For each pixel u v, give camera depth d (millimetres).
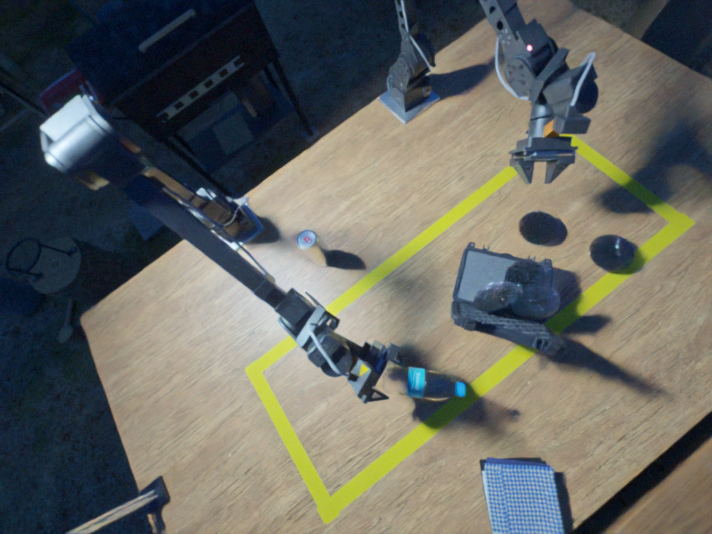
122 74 1270
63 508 1668
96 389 1845
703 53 1837
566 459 657
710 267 719
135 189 432
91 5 2428
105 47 1240
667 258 740
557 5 1024
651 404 661
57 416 1835
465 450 692
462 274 742
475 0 2268
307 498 716
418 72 843
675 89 866
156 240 2101
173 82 1385
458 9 2269
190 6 1270
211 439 792
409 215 887
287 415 779
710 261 723
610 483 633
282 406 787
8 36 3207
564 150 602
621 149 840
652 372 677
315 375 797
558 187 838
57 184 2426
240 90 1695
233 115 1987
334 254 890
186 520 745
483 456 683
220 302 905
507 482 648
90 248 1787
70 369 1915
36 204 2399
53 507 1679
